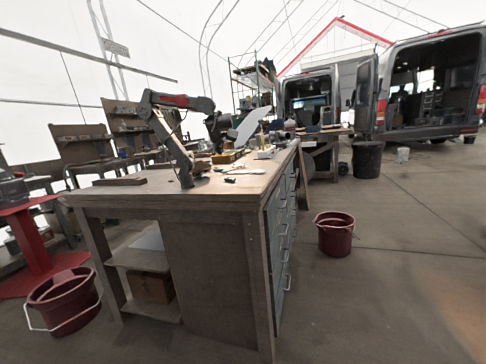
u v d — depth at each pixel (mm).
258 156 1466
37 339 1352
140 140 4089
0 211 1693
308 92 9872
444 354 1015
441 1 9004
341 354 1048
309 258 1778
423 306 1253
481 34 4458
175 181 1086
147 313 1262
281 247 1215
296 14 10173
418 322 1166
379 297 1336
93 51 3646
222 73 8770
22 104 2777
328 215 1935
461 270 1489
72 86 3037
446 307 1236
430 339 1081
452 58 5483
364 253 1760
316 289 1449
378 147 3442
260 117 2761
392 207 2522
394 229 2060
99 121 3706
